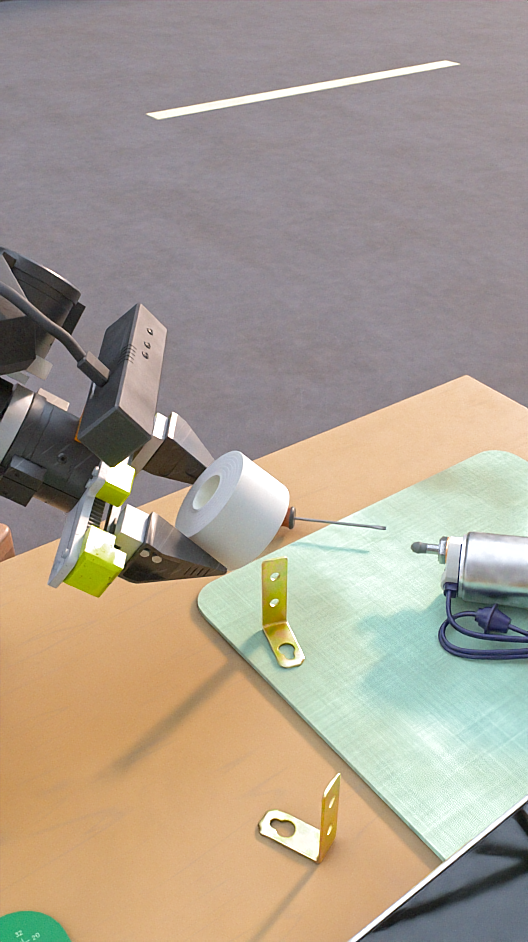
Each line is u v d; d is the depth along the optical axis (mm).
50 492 542
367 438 863
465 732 584
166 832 532
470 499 781
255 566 712
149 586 700
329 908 495
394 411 902
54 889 504
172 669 632
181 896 501
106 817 540
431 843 522
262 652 640
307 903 497
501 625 636
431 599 682
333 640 649
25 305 487
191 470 606
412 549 688
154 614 675
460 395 926
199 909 495
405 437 864
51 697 613
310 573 706
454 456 839
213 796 551
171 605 683
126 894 502
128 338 533
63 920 490
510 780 555
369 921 489
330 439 862
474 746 576
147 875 510
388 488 800
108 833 531
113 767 568
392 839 528
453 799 545
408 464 829
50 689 618
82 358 499
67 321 561
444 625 648
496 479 804
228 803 547
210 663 637
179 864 516
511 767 563
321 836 500
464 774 559
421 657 636
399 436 866
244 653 639
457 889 466
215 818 539
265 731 590
